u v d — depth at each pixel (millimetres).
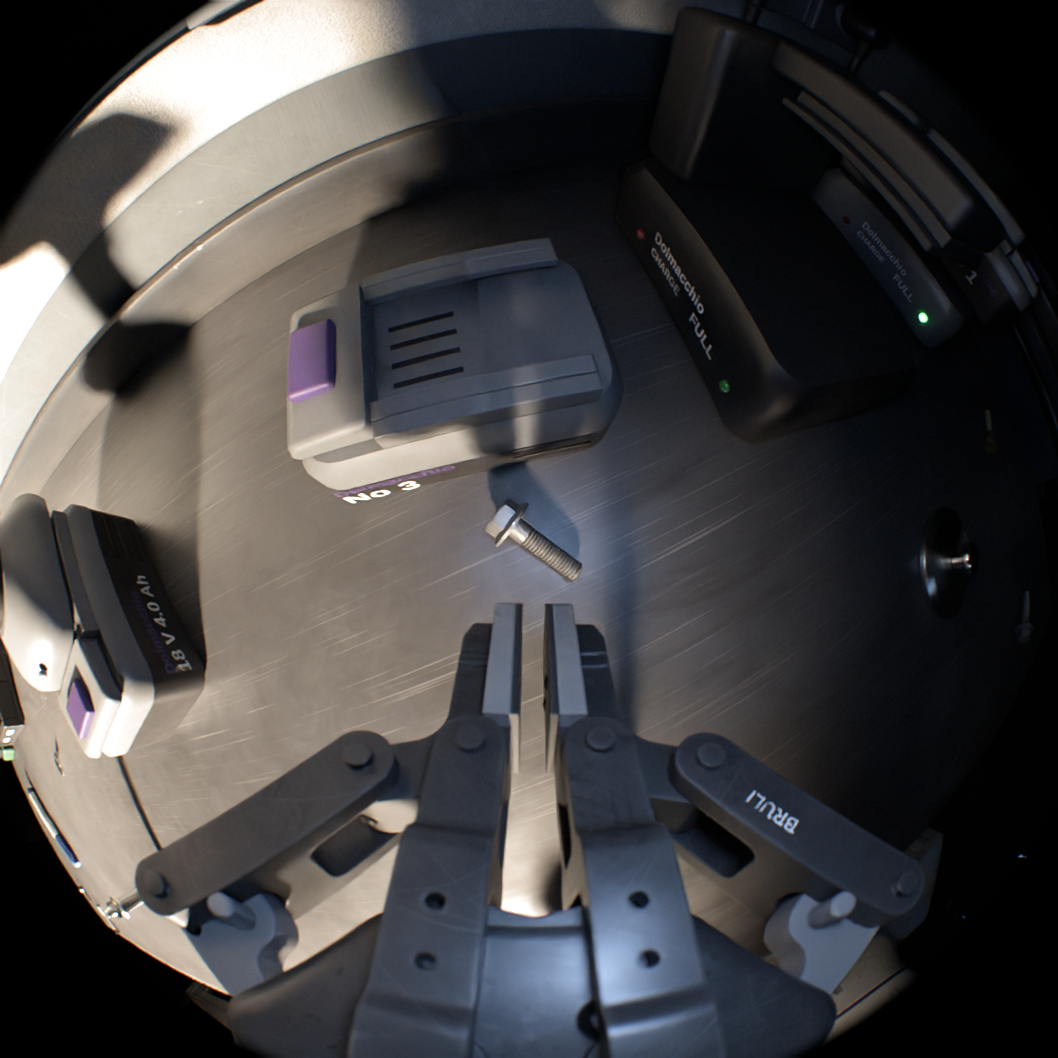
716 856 53
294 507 164
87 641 89
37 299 76
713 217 133
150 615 132
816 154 103
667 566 160
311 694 151
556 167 200
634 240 172
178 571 159
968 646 147
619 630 156
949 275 140
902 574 157
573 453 167
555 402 122
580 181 197
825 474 166
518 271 138
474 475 166
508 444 137
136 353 166
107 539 128
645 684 152
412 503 164
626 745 61
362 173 157
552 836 141
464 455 138
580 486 165
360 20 69
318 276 186
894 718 144
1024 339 174
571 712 69
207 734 145
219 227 139
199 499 165
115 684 92
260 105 94
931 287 142
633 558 160
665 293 167
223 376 176
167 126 65
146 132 57
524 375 119
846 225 178
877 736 143
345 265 186
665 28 107
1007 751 817
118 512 165
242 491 166
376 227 191
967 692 142
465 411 117
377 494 158
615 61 138
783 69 54
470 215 191
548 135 175
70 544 101
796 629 154
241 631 155
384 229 191
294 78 89
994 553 157
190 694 136
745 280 127
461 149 168
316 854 50
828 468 166
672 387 172
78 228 70
